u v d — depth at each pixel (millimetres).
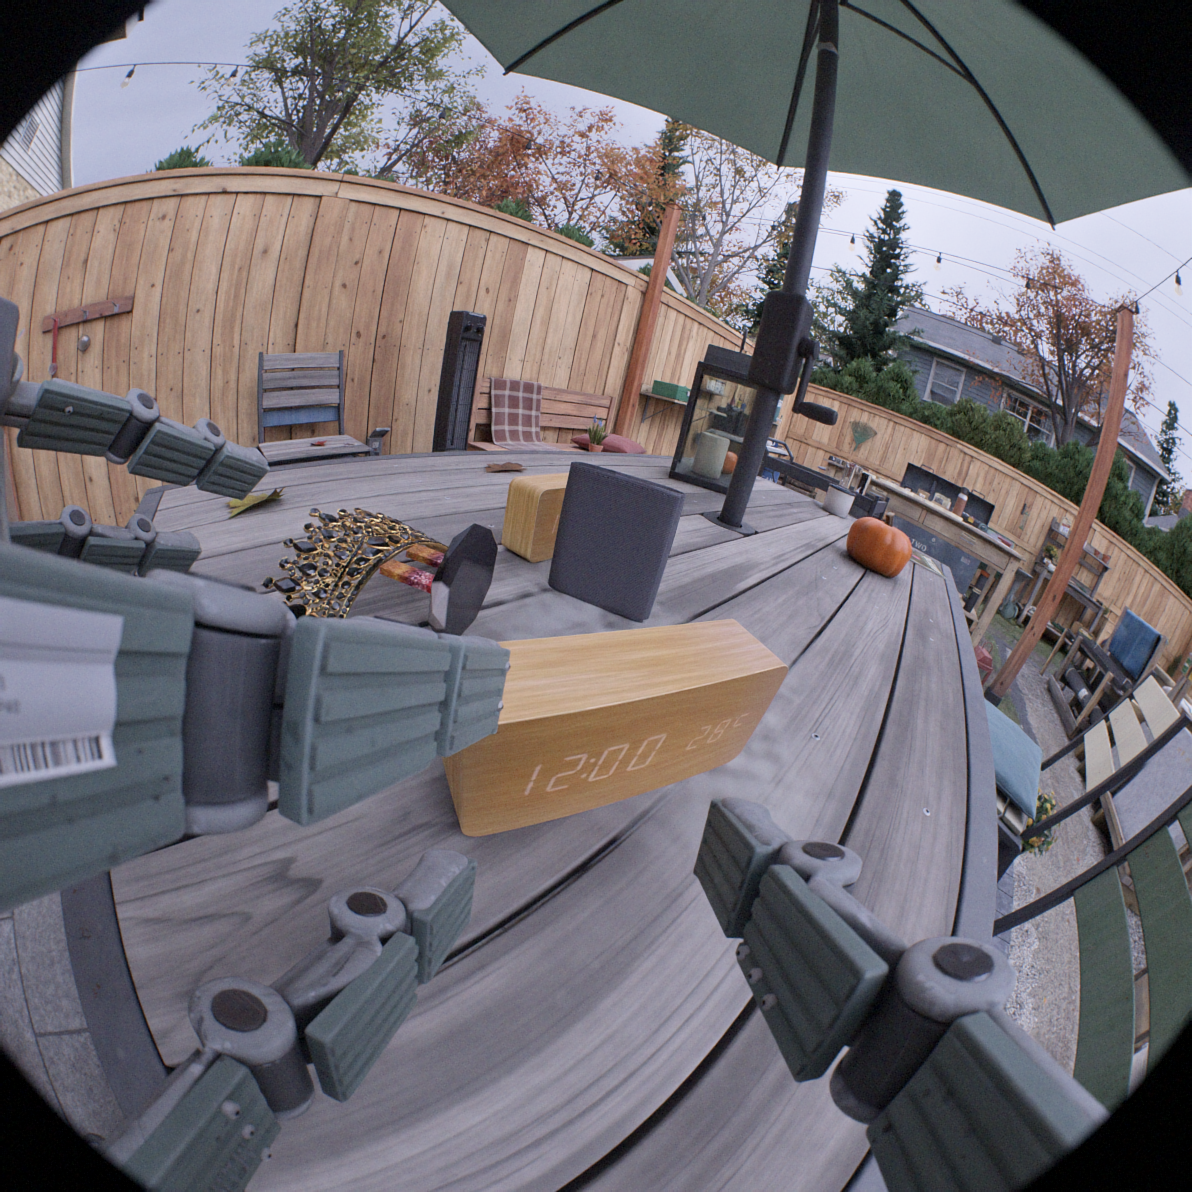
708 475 929
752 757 222
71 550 72
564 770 148
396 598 290
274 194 916
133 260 625
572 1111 62
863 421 5043
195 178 587
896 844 169
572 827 166
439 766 179
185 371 1108
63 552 69
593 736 143
